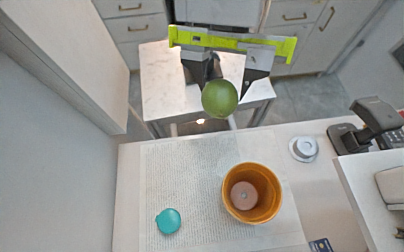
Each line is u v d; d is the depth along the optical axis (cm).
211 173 57.4
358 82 148.2
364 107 48.4
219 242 49.7
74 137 42.3
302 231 50.2
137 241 50.3
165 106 64.9
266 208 45.4
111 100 50.7
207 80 68.1
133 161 59.7
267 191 48.2
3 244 25.2
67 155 39.4
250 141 61.4
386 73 125.9
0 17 23.9
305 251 48.3
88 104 42.8
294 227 50.7
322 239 49.2
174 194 55.2
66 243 36.1
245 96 65.7
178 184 56.3
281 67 148.3
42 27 29.4
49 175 34.2
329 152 59.2
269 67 25.7
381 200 30.0
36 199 31.0
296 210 52.4
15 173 28.0
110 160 57.8
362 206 29.7
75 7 39.1
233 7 17.8
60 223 35.3
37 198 31.2
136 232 51.2
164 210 50.9
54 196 34.7
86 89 39.5
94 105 43.5
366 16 114.9
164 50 76.0
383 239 27.7
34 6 28.3
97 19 48.2
